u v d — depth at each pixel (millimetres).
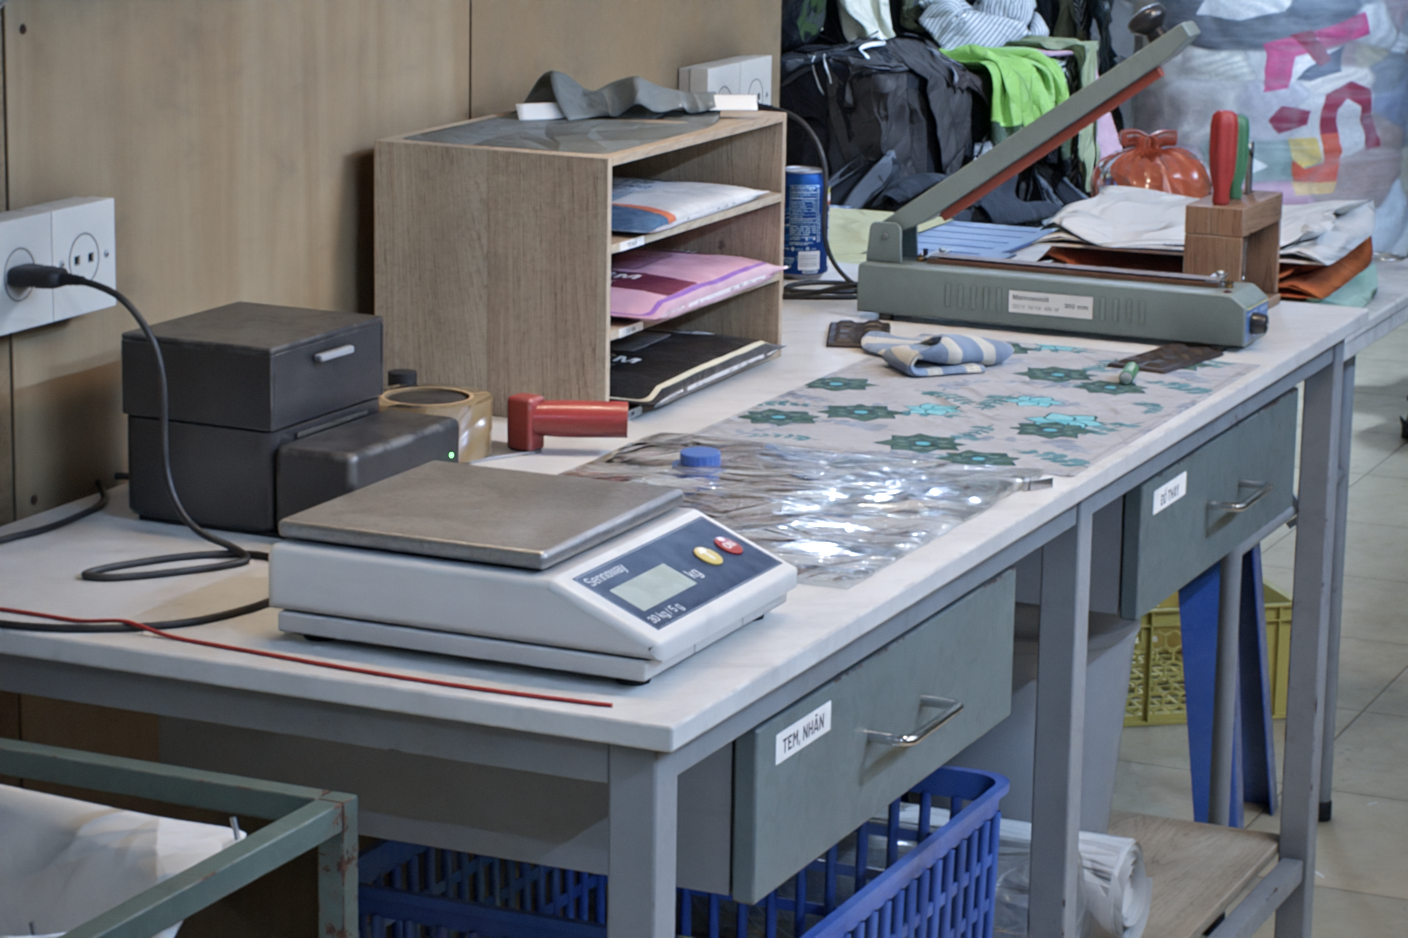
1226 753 4241
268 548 2745
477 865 3360
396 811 2626
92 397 2923
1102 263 4217
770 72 4036
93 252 2838
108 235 2855
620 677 2374
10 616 2535
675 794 2362
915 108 7728
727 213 3403
